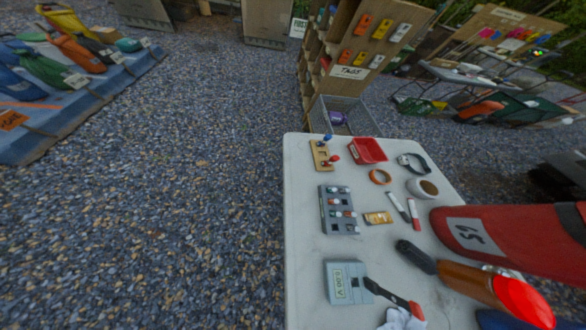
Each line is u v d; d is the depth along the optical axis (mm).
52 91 1265
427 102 2223
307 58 1704
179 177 1117
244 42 2911
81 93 1301
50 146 1083
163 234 886
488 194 1507
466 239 401
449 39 1627
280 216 1053
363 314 332
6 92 1062
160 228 899
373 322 327
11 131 990
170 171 1135
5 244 758
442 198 569
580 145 2567
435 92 3031
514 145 2209
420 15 756
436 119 2332
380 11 738
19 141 977
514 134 2445
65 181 976
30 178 953
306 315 317
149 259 809
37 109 1130
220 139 1398
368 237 436
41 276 710
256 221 1012
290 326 304
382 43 885
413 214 494
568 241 275
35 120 1072
